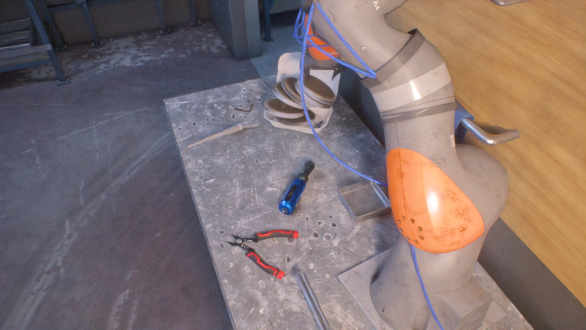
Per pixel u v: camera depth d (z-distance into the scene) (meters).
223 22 3.642
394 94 0.755
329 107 1.554
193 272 2.153
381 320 1.049
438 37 1.100
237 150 1.505
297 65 1.641
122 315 1.998
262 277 1.152
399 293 0.987
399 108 0.760
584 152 0.805
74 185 2.581
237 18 3.312
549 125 0.860
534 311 1.071
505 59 0.919
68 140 2.870
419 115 0.745
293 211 1.310
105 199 2.500
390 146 0.799
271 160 1.468
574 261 0.892
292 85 1.539
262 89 1.762
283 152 1.495
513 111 0.936
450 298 0.924
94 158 2.744
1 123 3.004
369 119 1.621
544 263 0.970
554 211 0.905
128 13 3.781
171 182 2.589
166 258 2.213
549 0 0.789
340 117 1.628
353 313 1.077
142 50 3.680
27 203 2.486
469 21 0.986
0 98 3.212
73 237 2.313
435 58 0.749
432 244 0.773
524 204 0.978
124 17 3.790
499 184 0.785
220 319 1.978
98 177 2.626
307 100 1.503
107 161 2.724
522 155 0.945
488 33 0.943
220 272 1.164
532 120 0.895
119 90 3.268
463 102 1.077
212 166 1.451
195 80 3.352
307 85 1.502
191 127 1.597
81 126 2.971
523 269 1.067
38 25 3.050
